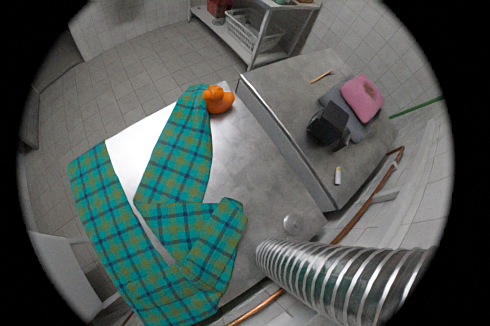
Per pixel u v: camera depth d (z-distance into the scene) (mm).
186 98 560
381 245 281
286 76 665
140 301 361
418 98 899
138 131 509
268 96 618
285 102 623
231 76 1831
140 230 429
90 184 435
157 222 430
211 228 452
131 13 1494
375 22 859
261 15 1596
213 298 396
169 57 1799
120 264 391
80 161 445
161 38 1883
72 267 614
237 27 1543
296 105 627
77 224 1176
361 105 556
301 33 1480
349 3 920
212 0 1760
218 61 1873
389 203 429
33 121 1199
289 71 677
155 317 358
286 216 500
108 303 707
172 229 437
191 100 555
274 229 489
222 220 462
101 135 1434
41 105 1381
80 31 1215
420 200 308
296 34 1507
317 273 195
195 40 1937
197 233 449
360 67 1235
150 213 434
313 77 693
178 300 386
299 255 264
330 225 614
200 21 2079
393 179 526
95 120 1462
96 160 458
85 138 1399
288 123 598
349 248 207
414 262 89
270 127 653
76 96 1495
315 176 573
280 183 531
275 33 1618
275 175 536
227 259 431
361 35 1042
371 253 155
